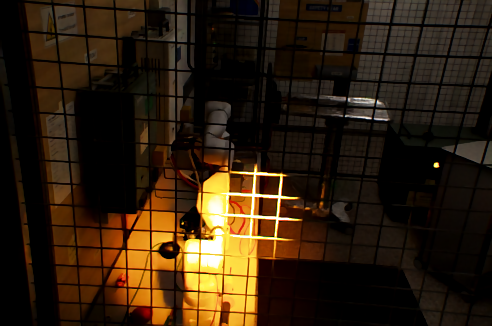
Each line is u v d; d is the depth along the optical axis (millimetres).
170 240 2002
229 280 1724
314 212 3799
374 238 3621
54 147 1166
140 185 1414
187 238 1902
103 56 1477
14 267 1066
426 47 5313
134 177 1362
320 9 3817
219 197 1487
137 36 1701
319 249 3441
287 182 4440
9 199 1000
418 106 5569
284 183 4417
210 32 4189
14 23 1028
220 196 1491
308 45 3928
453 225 2994
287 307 2854
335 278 3136
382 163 4201
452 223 2998
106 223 1501
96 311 1601
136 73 1438
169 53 1660
